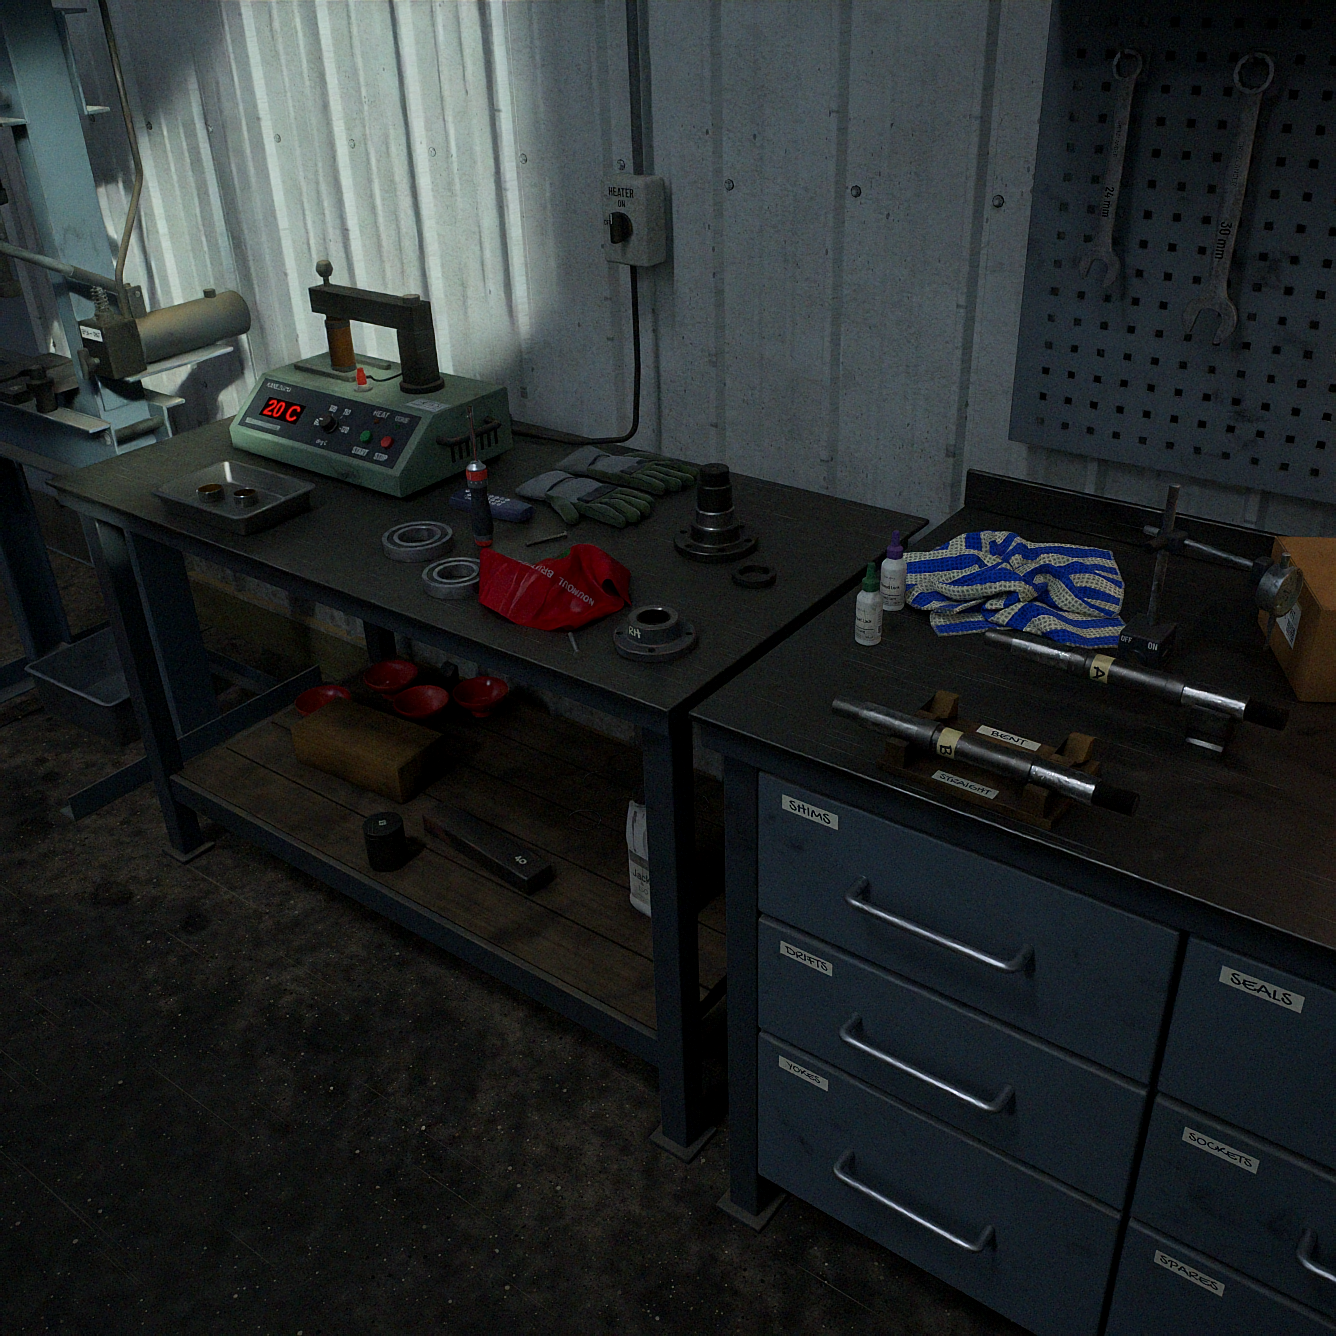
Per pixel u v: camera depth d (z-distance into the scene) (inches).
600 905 91.06
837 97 76.51
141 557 114.03
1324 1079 49.47
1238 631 66.03
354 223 106.49
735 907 67.20
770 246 84.22
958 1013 59.73
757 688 62.86
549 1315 73.54
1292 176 62.52
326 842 98.38
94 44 117.79
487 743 109.37
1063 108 67.54
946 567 71.82
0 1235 79.31
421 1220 79.19
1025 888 54.35
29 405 110.80
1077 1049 56.29
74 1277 76.66
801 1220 78.27
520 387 102.14
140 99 117.06
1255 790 54.39
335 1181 81.86
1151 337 69.66
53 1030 93.97
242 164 112.32
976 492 79.86
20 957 100.79
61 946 101.72
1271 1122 51.76
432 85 95.77
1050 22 66.20
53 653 132.33
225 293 109.78
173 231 122.27
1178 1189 56.13
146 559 114.48
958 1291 73.93
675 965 75.03
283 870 108.93
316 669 133.47
